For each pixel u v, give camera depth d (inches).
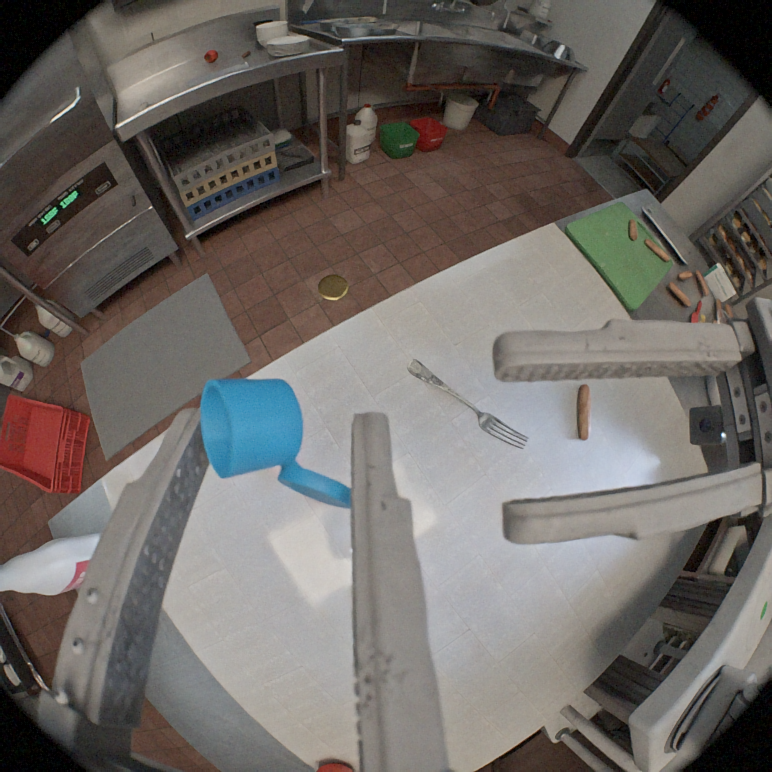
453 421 16.16
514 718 11.61
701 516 2.24
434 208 66.20
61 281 34.52
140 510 2.40
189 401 48.83
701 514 2.24
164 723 29.96
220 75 27.79
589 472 16.23
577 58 51.22
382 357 16.66
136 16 15.07
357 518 2.72
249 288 55.79
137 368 49.04
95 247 35.65
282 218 61.10
